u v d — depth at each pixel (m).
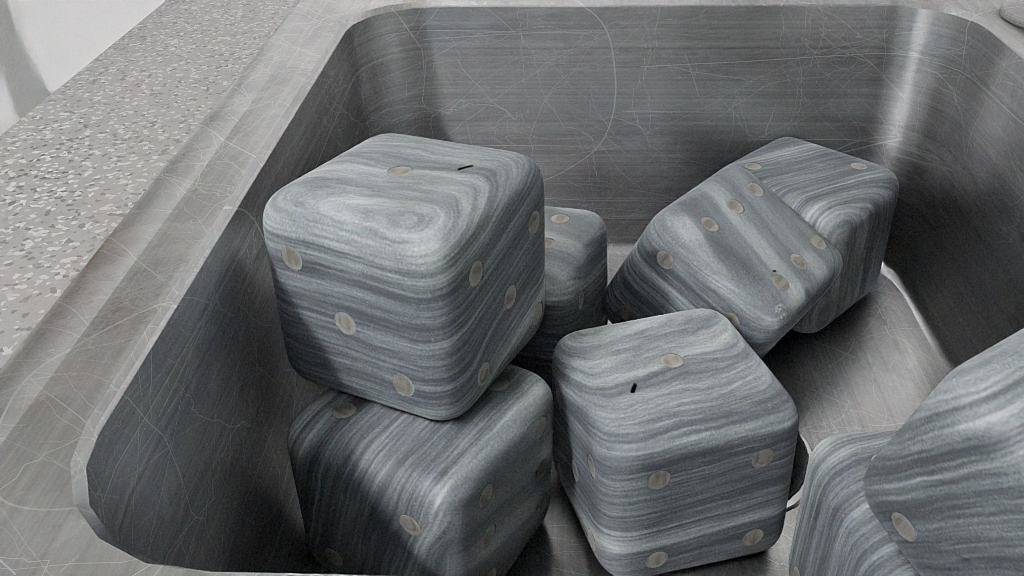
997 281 0.499
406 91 0.601
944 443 0.260
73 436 0.249
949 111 0.566
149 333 0.290
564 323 0.468
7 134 0.423
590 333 0.423
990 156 0.515
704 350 0.409
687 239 0.468
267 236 0.359
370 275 0.340
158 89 0.467
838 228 0.519
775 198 0.509
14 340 0.290
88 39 0.721
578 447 0.404
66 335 0.286
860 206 0.531
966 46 0.548
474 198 0.347
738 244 0.474
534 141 0.621
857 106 0.600
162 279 0.314
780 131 0.611
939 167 0.577
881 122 0.602
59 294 0.311
